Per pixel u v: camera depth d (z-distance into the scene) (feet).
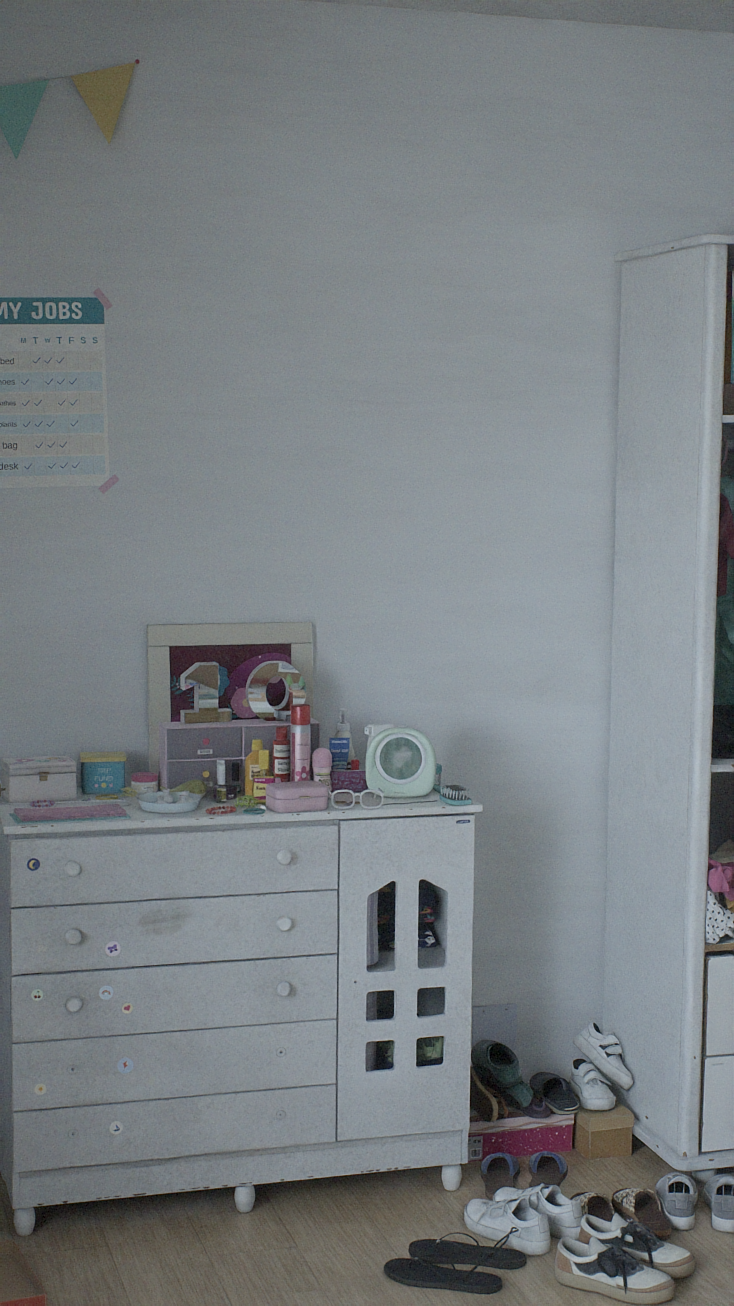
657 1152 14.574
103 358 14.040
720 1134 14.387
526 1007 15.611
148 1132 13.430
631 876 15.098
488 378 14.888
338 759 14.313
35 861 12.980
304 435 14.533
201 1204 13.964
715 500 13.751
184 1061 13.442
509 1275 12.835
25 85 13.620
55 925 13.071
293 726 13.926
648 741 14.731
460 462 14.905
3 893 13.376
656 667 14.560
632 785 15.039
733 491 14.307
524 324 14.919
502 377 14.919
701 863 14.063
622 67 14.895
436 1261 12.992
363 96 14.354
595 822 15.589
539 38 14.682
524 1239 13.171
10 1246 13.067
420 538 14.887
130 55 13.843
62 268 13.886
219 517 14.424
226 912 13.400
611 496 15.292
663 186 15.106
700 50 15.058
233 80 14.070
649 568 14.640
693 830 14.035
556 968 15.645
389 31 14.351
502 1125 14.863
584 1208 13.642
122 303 14.036
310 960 13.616
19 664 14.135
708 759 13.980
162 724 14.156
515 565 15.133
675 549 14.192
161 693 14.345
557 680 15.348
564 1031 15.732
